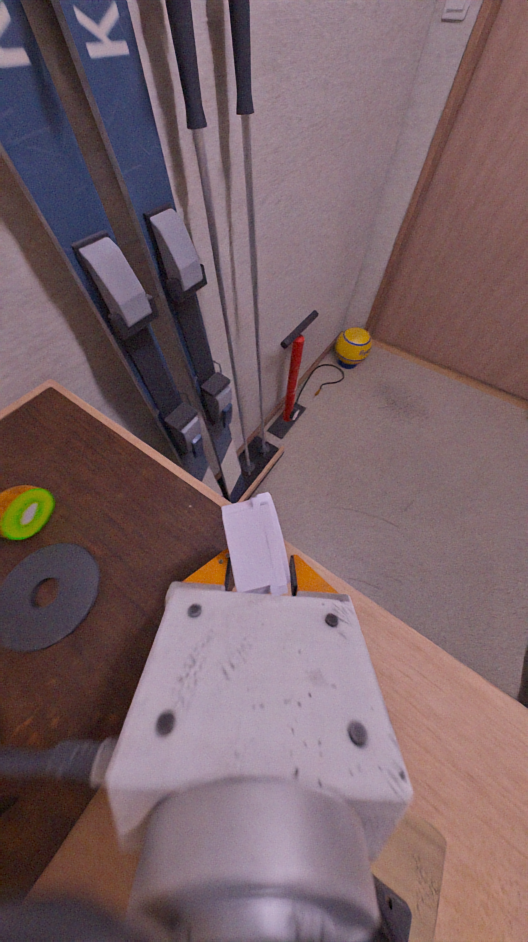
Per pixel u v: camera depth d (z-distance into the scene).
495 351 1.503
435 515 1.224
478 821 0.215
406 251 1.419
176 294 0.455
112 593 0.286
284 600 0.135
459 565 1.119
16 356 0.401
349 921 0.070
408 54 0.851
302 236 0.864
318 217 0.886
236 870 0.062
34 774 0.094
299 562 0.183
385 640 0.274
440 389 1.615
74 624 0.266
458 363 1.653
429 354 1.713
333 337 1.704
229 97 0.469
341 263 1.229
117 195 0.405
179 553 0.307
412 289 1.522
